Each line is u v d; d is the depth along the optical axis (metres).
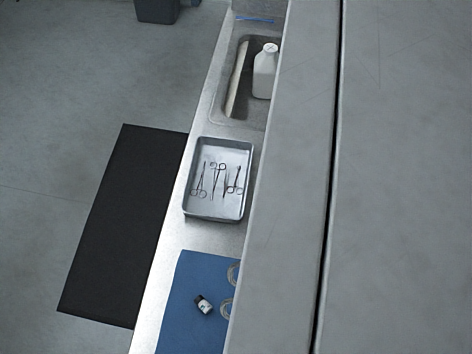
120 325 2.293
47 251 2.491
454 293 0.109
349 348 0.102
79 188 2.704
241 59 2.033
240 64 2.017
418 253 0.115
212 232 1.563
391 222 0.119
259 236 0.119
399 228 0.118
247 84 2.177
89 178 2.741
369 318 0.106
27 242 2.514
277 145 0.133
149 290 1.453
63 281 2.406
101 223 2.579
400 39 0.157
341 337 0.104
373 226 0.119
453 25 0.163
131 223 2.584
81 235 2.548
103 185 2.708
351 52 0.152
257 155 1.725
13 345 2.208
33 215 2.603
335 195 0.123
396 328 0.105
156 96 3.076
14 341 2.219
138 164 2.785
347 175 0.126
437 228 0.118
